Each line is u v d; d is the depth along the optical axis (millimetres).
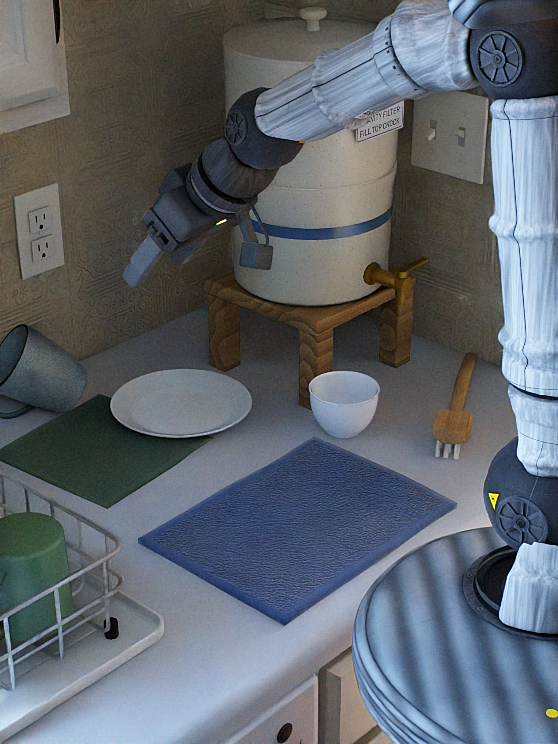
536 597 1171
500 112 1041
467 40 1054
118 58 1755
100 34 1721
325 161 1618
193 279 1995
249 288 1742
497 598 1241
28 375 1671
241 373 1841
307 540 1487
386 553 1467
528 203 1062
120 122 1792
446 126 1771
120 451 1661
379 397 1780
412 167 1840
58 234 1767
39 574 1275
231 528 1508
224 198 1314
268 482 1588
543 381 1107
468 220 1806
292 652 1331
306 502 1554
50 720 1246
